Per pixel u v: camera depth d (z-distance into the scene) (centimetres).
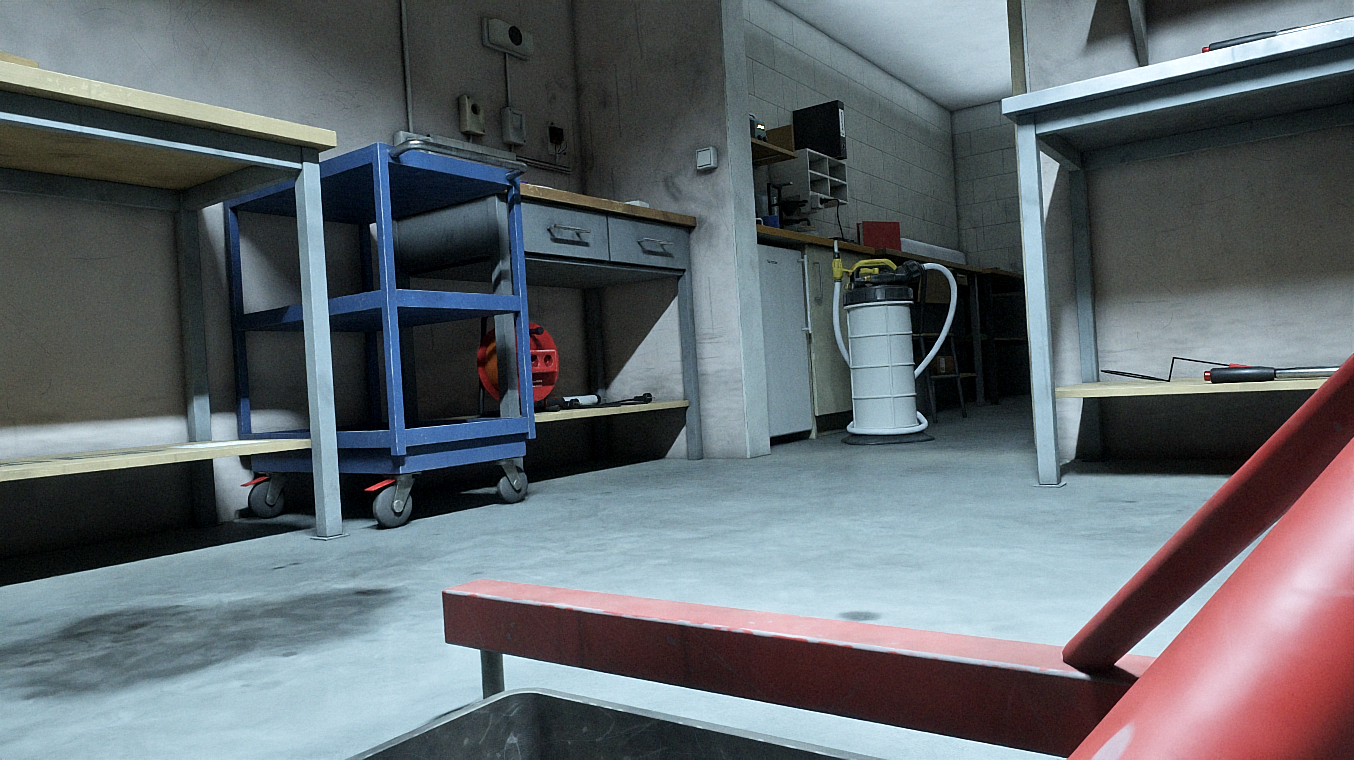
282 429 252.8
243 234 246.5
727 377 326.0
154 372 225.8
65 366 209.8
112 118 165.0
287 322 225.2
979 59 623.0
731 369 324.9
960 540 150.9
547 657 73.7
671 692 86.5
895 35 567.7
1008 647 55.0
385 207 201.5
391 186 226.7
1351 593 11.2
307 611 129.5
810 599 118.3
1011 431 367.8
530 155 339.5
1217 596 12.3
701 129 328.6
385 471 206.8
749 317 326.6
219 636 118.4
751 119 447.6
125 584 158.7
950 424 431.4
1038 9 259.0
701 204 329.8
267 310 229.9
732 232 322.5
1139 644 91.9
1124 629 46.4
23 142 180.5
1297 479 35.1
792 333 382.7
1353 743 10.8
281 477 240.3
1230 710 10.9
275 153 190.8
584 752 65.0
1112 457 252.0
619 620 69.0
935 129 715.9
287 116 259.0
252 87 250.8
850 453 316.9
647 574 139.8
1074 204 249.9
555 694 67.7
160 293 227.9
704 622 64.9
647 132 343.1
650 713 62.6
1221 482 196.3
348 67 276.4
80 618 134.2
